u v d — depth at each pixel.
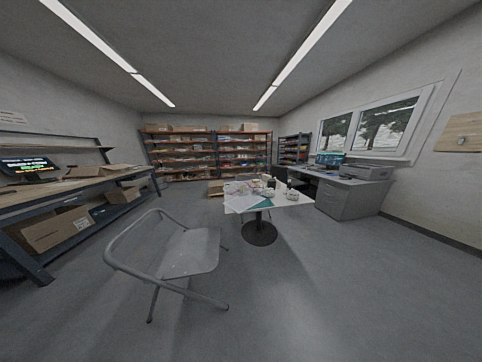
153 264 0.618
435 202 1.106
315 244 1.106
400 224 1.347
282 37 1.067
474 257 0.941
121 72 1.481
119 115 2.372
